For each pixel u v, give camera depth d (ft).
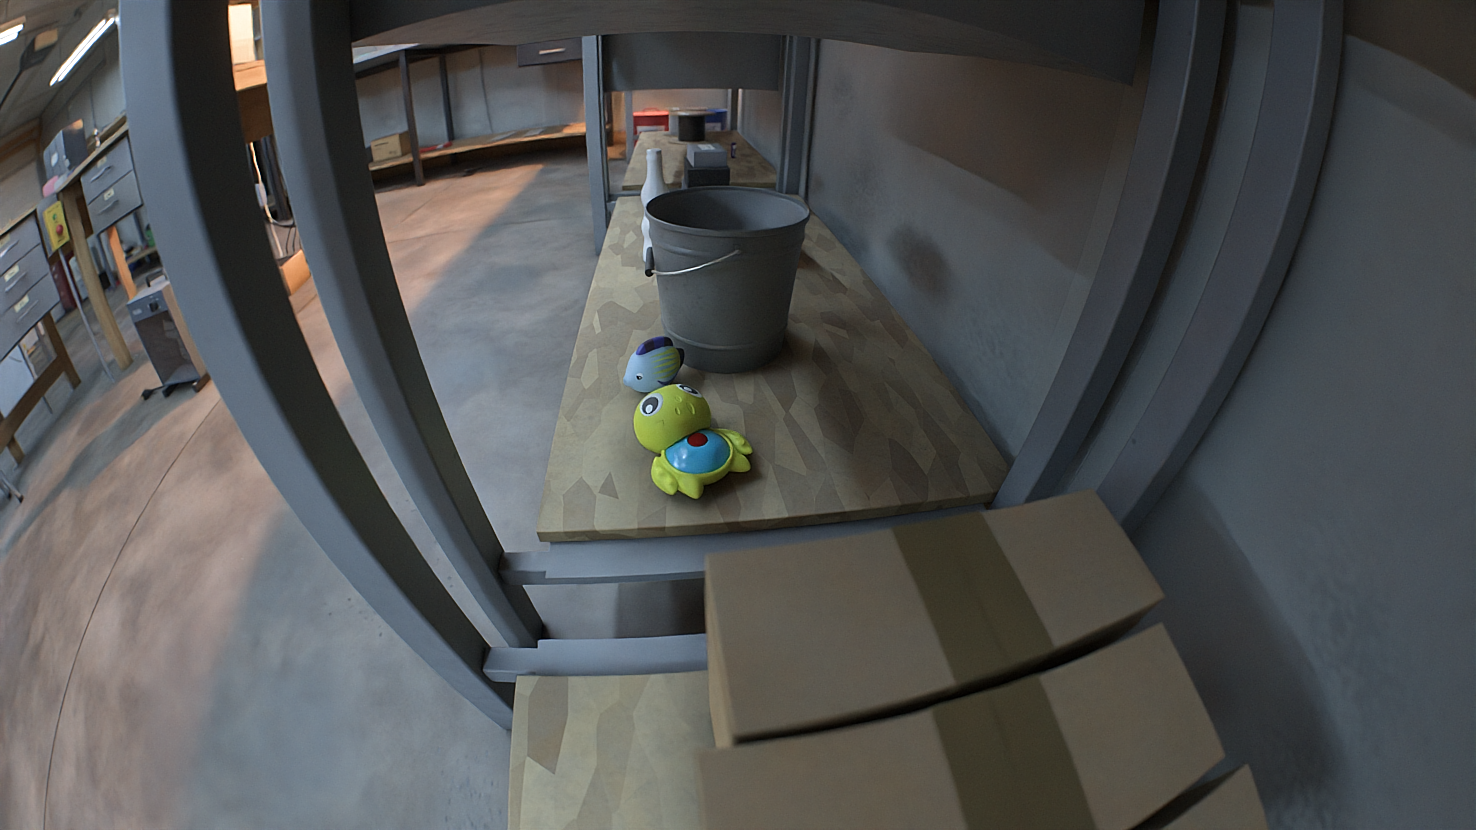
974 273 2.079
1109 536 0.664
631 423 1.889
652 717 1.061
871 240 3.224
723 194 2.221
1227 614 0.826
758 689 0.504
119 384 2.904
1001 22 0.716
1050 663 0.581
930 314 2.536
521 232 5.326
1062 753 0.414
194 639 1.326
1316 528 0.585
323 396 0.647
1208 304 0.753
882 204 2.976
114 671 0.928
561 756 0.958
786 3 0.829
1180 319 1.019
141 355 3.407
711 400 2.015
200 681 1.184
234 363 0.466
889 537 0.674
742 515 1.570
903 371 2.236
